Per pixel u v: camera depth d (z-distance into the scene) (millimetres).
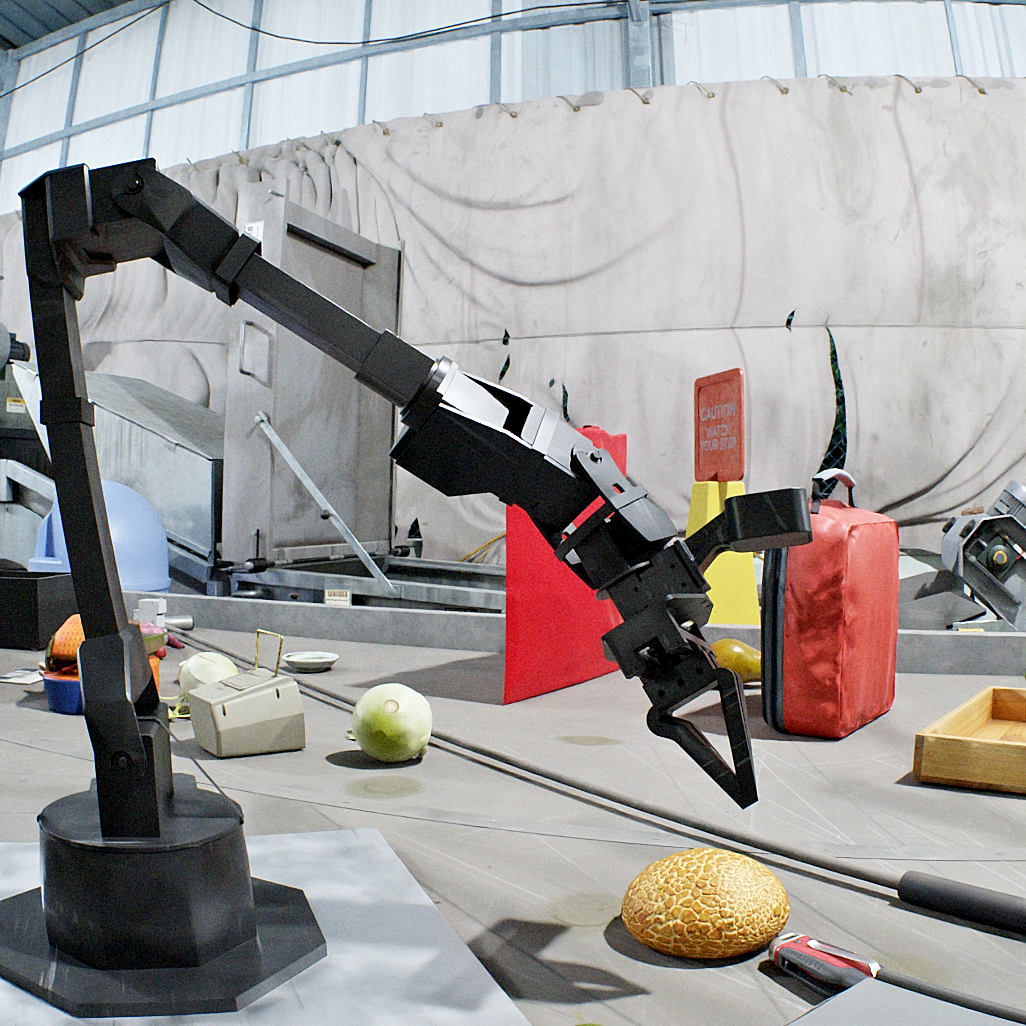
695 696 557
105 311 5044
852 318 3836
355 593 2894
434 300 4426
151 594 2171
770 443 3926
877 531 1179
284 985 482
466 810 869
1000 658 1484
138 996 435
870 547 1142
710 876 571
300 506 3467
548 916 630
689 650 512
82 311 5061
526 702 1369
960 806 826
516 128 4310
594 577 565
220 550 4034
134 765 480
